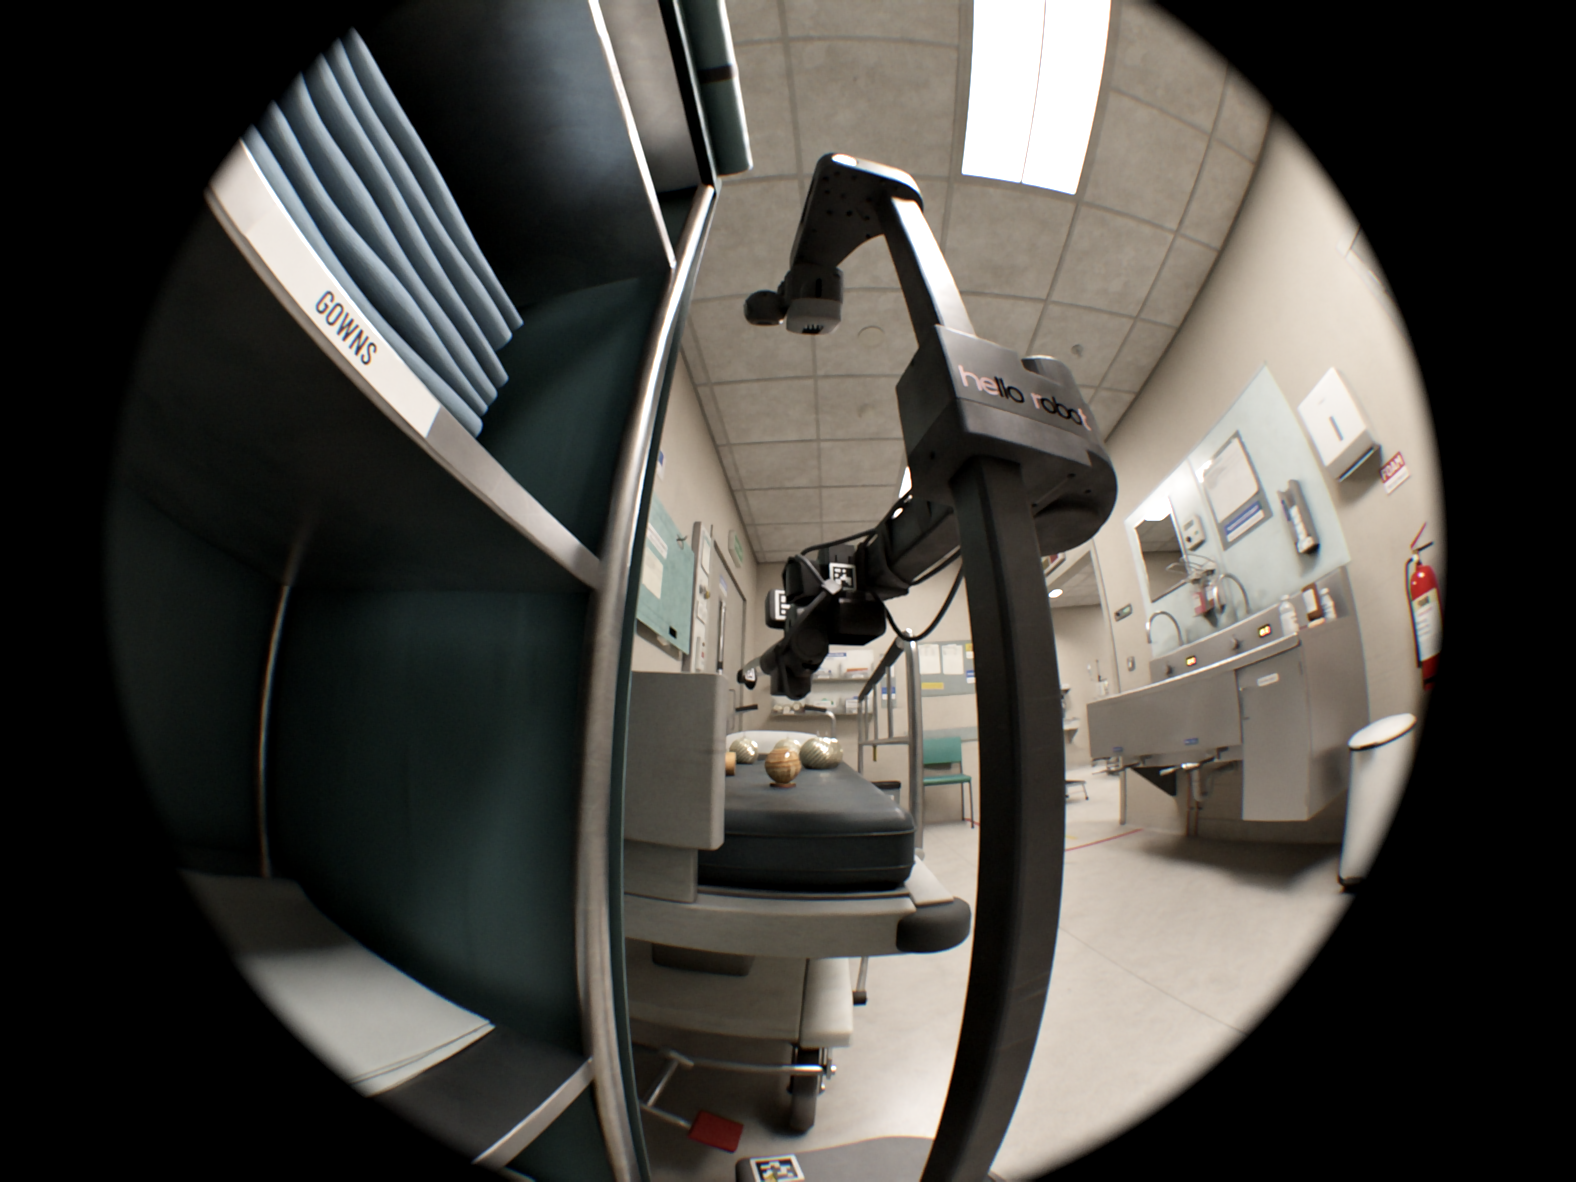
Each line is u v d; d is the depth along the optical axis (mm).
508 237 364
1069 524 344
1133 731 1677
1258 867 773
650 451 359
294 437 121
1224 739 1044
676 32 318
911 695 738
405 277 173
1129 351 1967
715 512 3119
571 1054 160
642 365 366
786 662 514
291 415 109
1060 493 291
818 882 375
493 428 399
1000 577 230
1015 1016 133
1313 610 841
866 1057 597
